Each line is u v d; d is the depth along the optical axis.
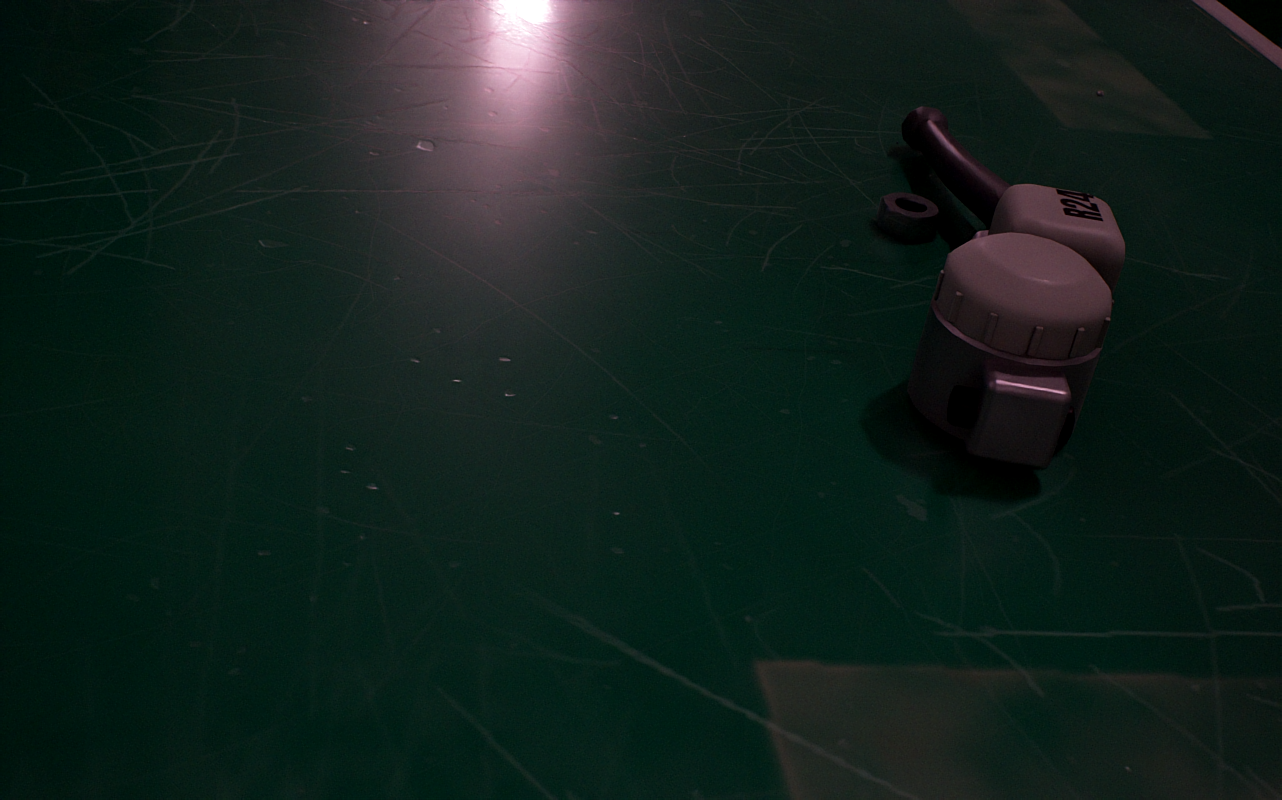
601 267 0.348
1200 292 0.385
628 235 0.363
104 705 0.220
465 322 0.320
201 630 0.235
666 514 0.276
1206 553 0.292
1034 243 0.308
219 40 0.420
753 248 0.367
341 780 0.215
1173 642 0.269
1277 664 0.268
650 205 0.378
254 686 0.227
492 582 0.254
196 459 0.269
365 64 0.422
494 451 0.284
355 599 0.246
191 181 0.352
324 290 0.322
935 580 0.273
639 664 0.243
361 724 0.224
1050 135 0.457
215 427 0.277
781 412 0.310
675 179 0.392
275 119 0.385
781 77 0.462
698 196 0.386
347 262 0.333
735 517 0.279
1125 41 0.541
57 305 0.302
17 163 0.346
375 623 0.242
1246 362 0.358
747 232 0.374
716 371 0.319
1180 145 0.466
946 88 0.476
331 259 0.333
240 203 0.347
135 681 0.224
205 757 0.215
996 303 0.296
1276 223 0.428
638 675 0.241
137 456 0.267
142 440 0.271
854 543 0.278
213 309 0.309
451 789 0.217
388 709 0.227
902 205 0.389
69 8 0.422
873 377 0.327
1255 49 0.557
